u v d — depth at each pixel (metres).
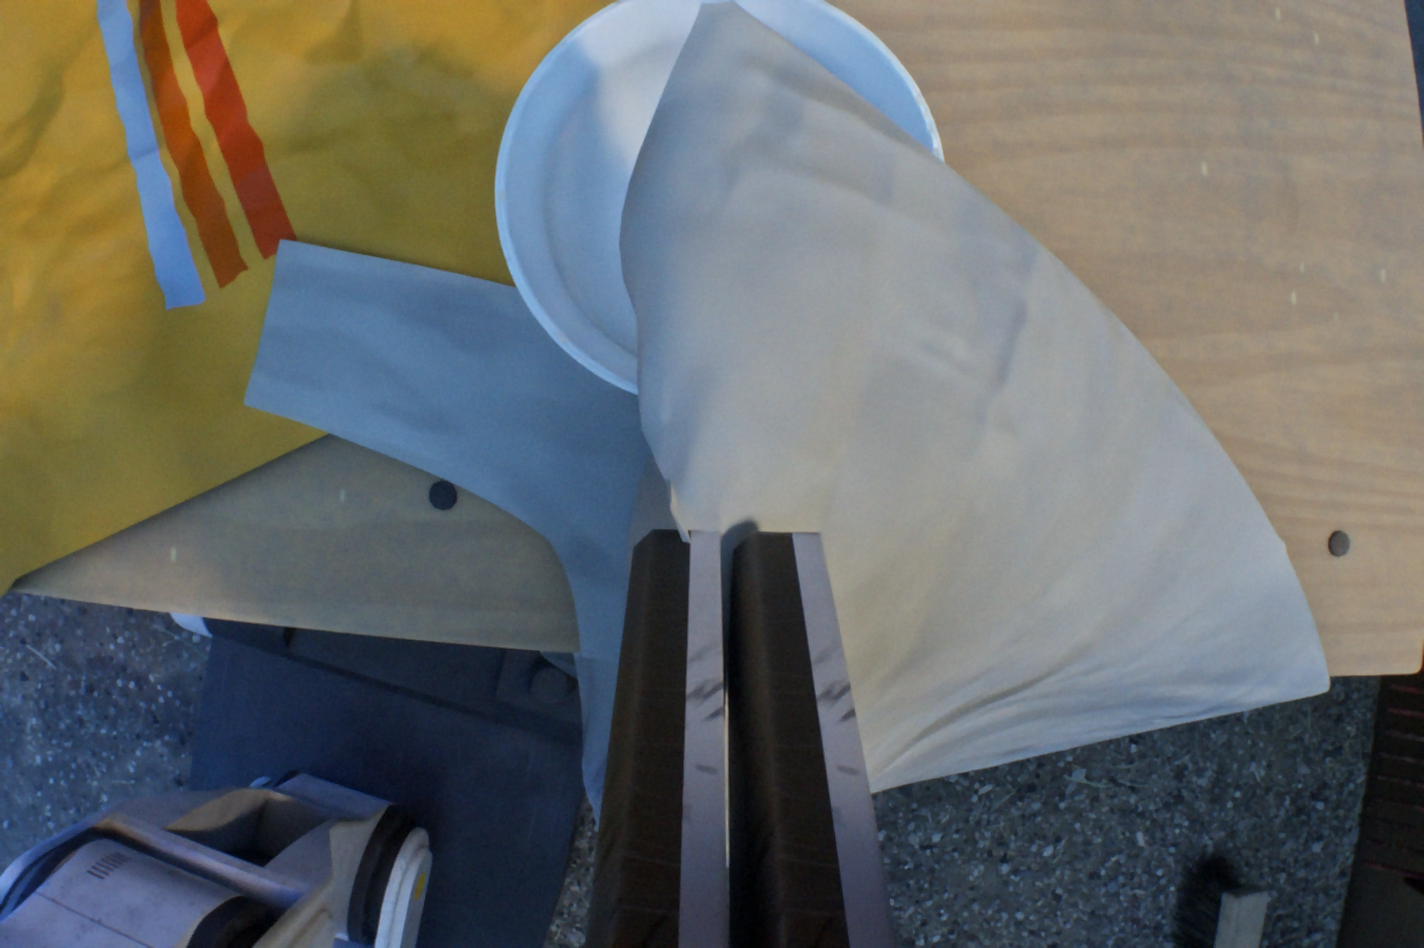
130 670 1.106
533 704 0.880
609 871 0.056
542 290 0.153
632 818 0.059
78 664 1.107
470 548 0.233
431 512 0.234
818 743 0.065
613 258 0.189
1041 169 0.232
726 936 0.051
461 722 0.924
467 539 0.233
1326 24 0.231
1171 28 0.232
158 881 0.470
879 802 1.077
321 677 0.928
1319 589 0.228
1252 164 0.231
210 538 0.235
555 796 0.920
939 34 0.234
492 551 0.233
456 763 0.923
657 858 0.056
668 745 0.065
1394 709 0.875
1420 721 0.970
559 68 0.153
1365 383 0.229
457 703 0.903
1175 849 1.072
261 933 0.484
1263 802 1.070
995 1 0.234
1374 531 0.228
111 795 1.103
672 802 0.060
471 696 0.902
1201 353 0.230
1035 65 0.233
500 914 0.918
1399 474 0.228
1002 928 1.074
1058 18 0.233
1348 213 0.230
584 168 0.178
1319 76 0.231
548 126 0.157
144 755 1.103
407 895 0.773
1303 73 0.231
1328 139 0.231
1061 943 1.072
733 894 0.072
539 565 0.233
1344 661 0.227
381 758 0.925
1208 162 0.231
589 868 1.087
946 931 1.076
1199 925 1.033
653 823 0.058
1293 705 1.071
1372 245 0.230
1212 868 1.070
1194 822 1.072
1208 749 1.074
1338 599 0.228
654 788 0.061
